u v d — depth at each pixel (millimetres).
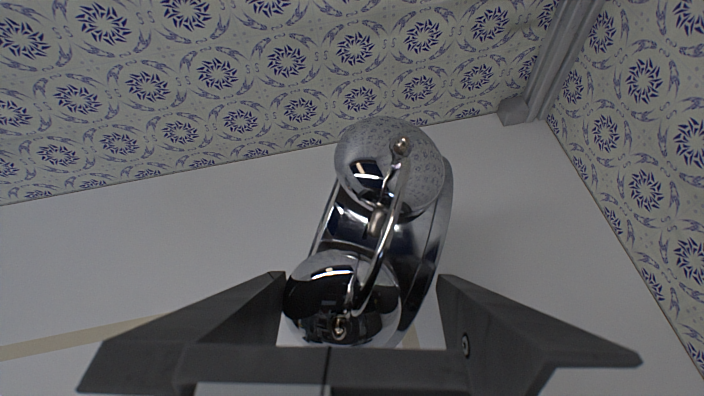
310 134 506
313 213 471
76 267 458
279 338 395
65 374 393
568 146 481
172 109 432
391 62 430
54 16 326
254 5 349
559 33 410
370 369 67
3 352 410
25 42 341
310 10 362
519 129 515
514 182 472
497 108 528
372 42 404
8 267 465
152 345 75
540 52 451
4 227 497
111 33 347
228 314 96
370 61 424
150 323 88
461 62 448
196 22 353
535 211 449
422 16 388
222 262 446
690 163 319
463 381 66
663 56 325
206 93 421
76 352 404
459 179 481
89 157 471
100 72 378
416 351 70
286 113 467
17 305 438
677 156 330
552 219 441
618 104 385
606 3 376
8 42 338
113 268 453
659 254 370
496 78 480
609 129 405
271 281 143
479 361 112
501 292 402
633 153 378
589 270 407
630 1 347
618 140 395
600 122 416
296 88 438
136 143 465
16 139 429
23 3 314
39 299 440
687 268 341
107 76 383
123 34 350
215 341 86
